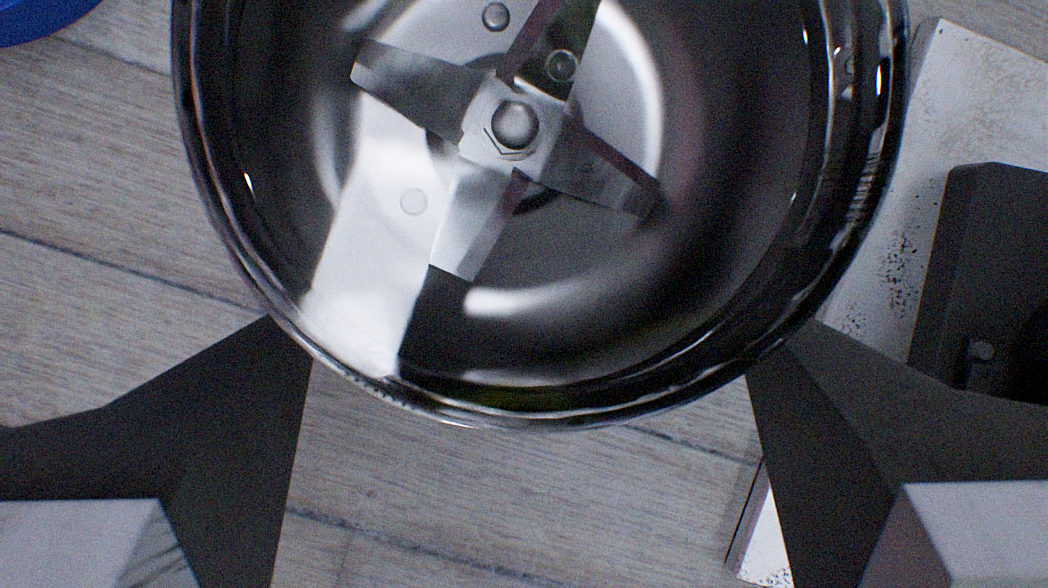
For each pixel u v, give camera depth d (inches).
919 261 10.28
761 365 4.72
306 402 9.96
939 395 3.69
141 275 9.55
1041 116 10.25
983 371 9.61
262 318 4.89
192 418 3.65
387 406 10.09
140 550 2.86
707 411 10.61
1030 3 10.48
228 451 3.71
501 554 10.50
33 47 9.11
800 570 4.11
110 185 9.39
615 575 10.73
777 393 4.43
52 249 9.39
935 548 2.74
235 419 3.81
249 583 3.95
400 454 10.18
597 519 10.60
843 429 3.51
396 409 10.11
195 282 9.63
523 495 10.44
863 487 3.31
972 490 2.95
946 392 3.72
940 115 10.09
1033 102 10.22
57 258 9.41
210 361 4.27
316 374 9.93
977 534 2.79
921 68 9.99
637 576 10.77
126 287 9.54
